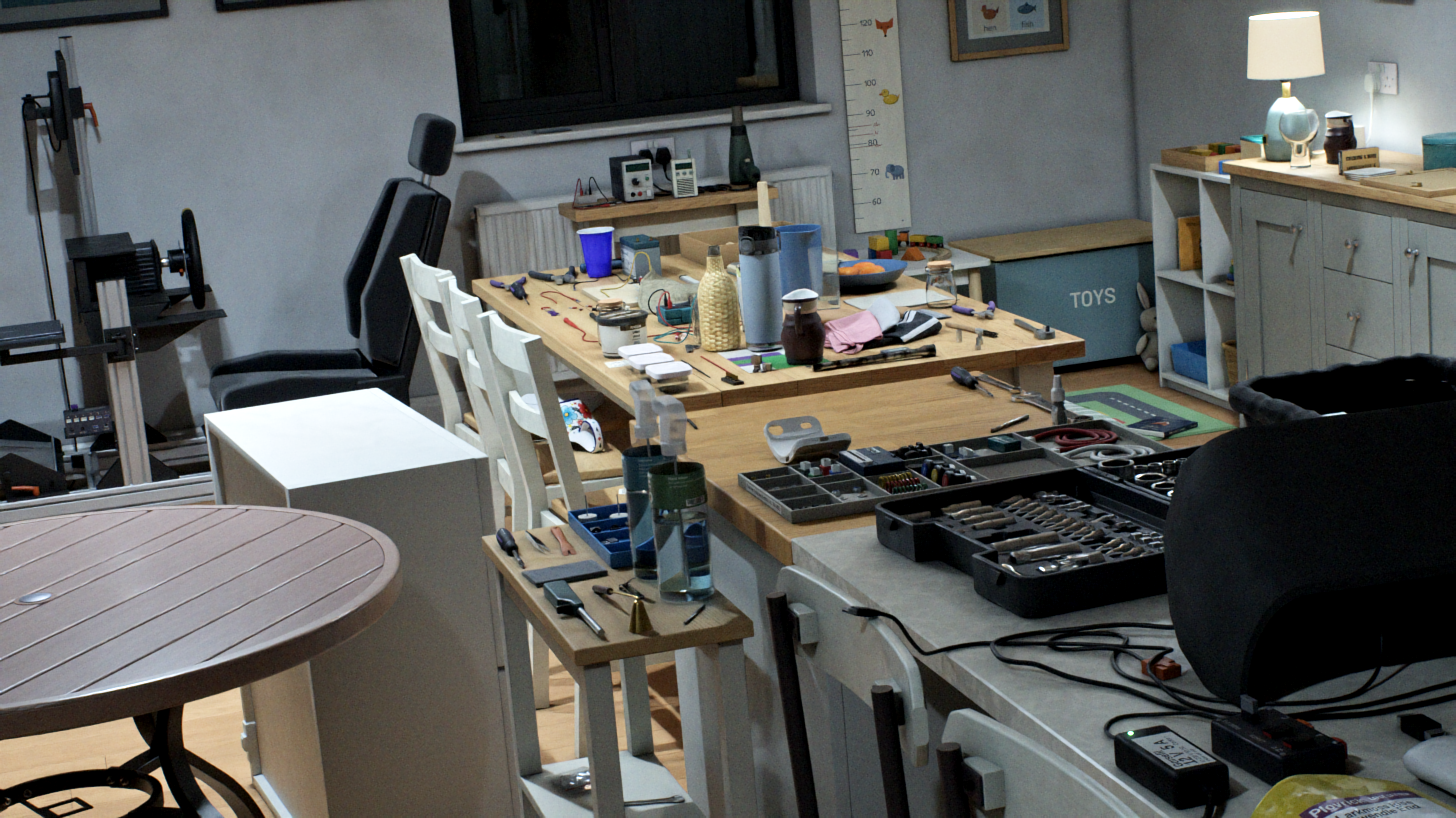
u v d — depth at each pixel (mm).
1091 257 8113
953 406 3551
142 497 7127
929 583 2660
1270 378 3375
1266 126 6889
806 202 8137
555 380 8003
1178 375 7781
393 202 7587
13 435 7518
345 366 7683
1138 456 2954
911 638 2361
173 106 7606
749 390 4648
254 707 4857
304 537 3814
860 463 3137
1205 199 7415
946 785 2029
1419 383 3442
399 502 4149
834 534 2892
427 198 7248
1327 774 1884
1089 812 1856
